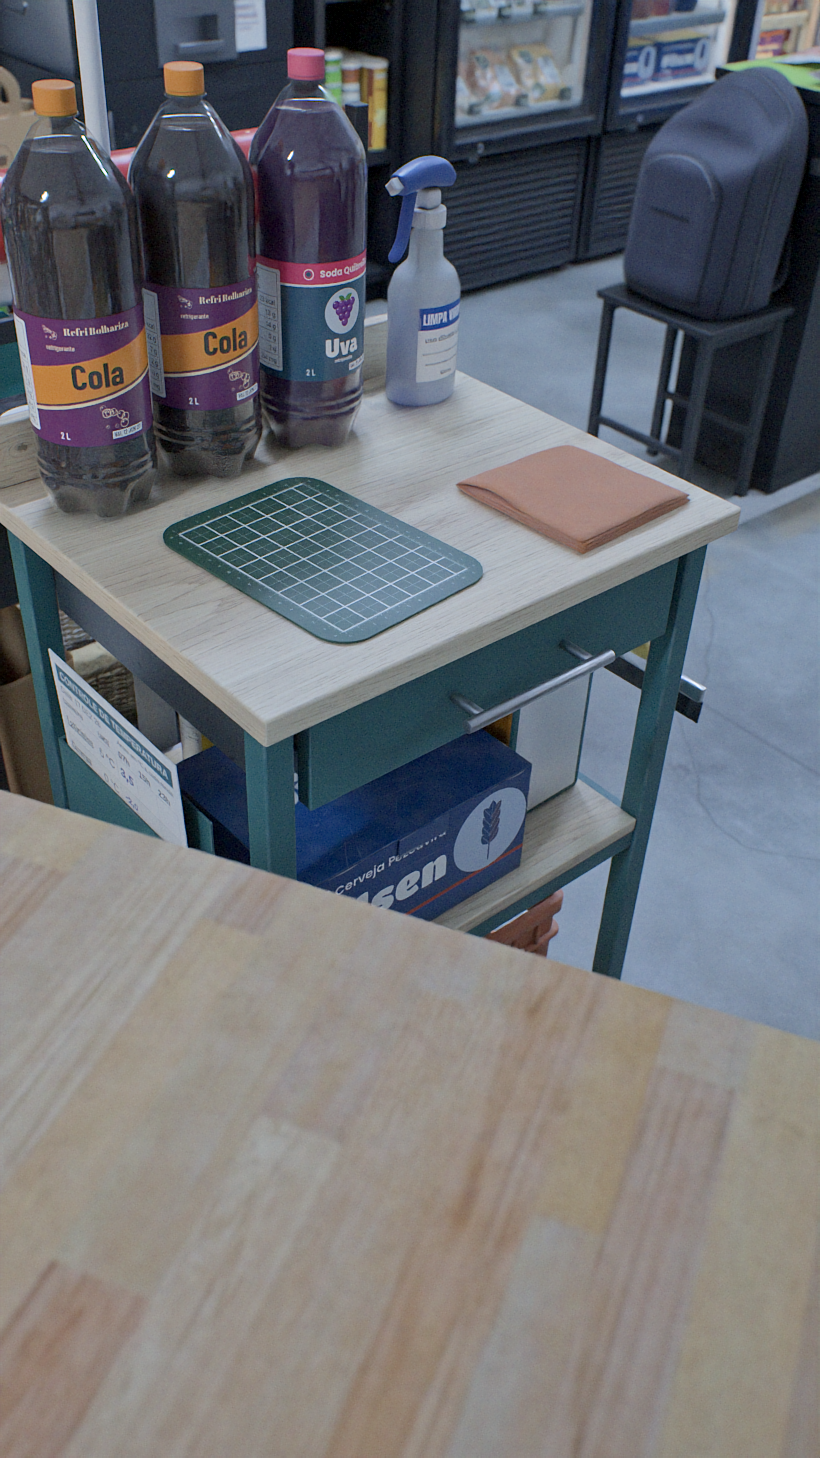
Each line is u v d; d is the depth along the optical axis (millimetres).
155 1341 499
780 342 2891
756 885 2045
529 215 4054
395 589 1058
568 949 1926
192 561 1084
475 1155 568
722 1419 483
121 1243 530
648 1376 494
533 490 1175
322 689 951
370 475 1220
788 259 2776
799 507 3043
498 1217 545
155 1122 576
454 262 3943
